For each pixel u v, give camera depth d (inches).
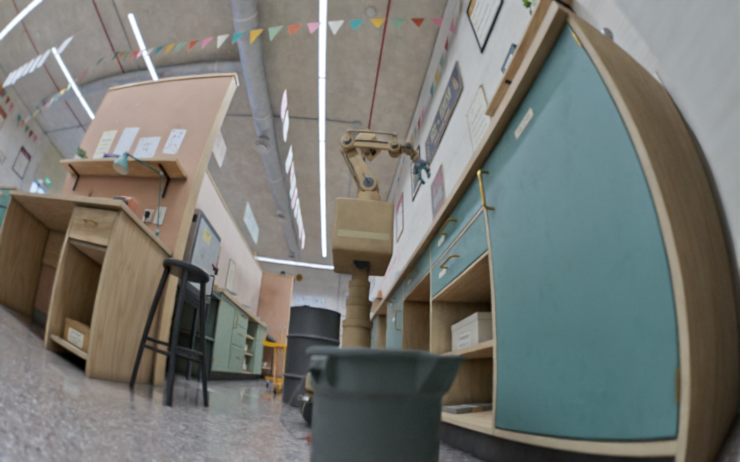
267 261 434.81
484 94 78.69
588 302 16.51
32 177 161.51
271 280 269.84
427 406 18.85
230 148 216.02
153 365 53.34
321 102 158.21
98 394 26.05
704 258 9.23
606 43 16.82
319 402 20.31
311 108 180.28
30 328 35.81
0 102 92.83
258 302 261.03
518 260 27.37
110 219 41.92
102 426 17.47
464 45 94.14
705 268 8.92
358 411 18.07
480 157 36.53
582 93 17.35
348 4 118.87
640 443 8.35
